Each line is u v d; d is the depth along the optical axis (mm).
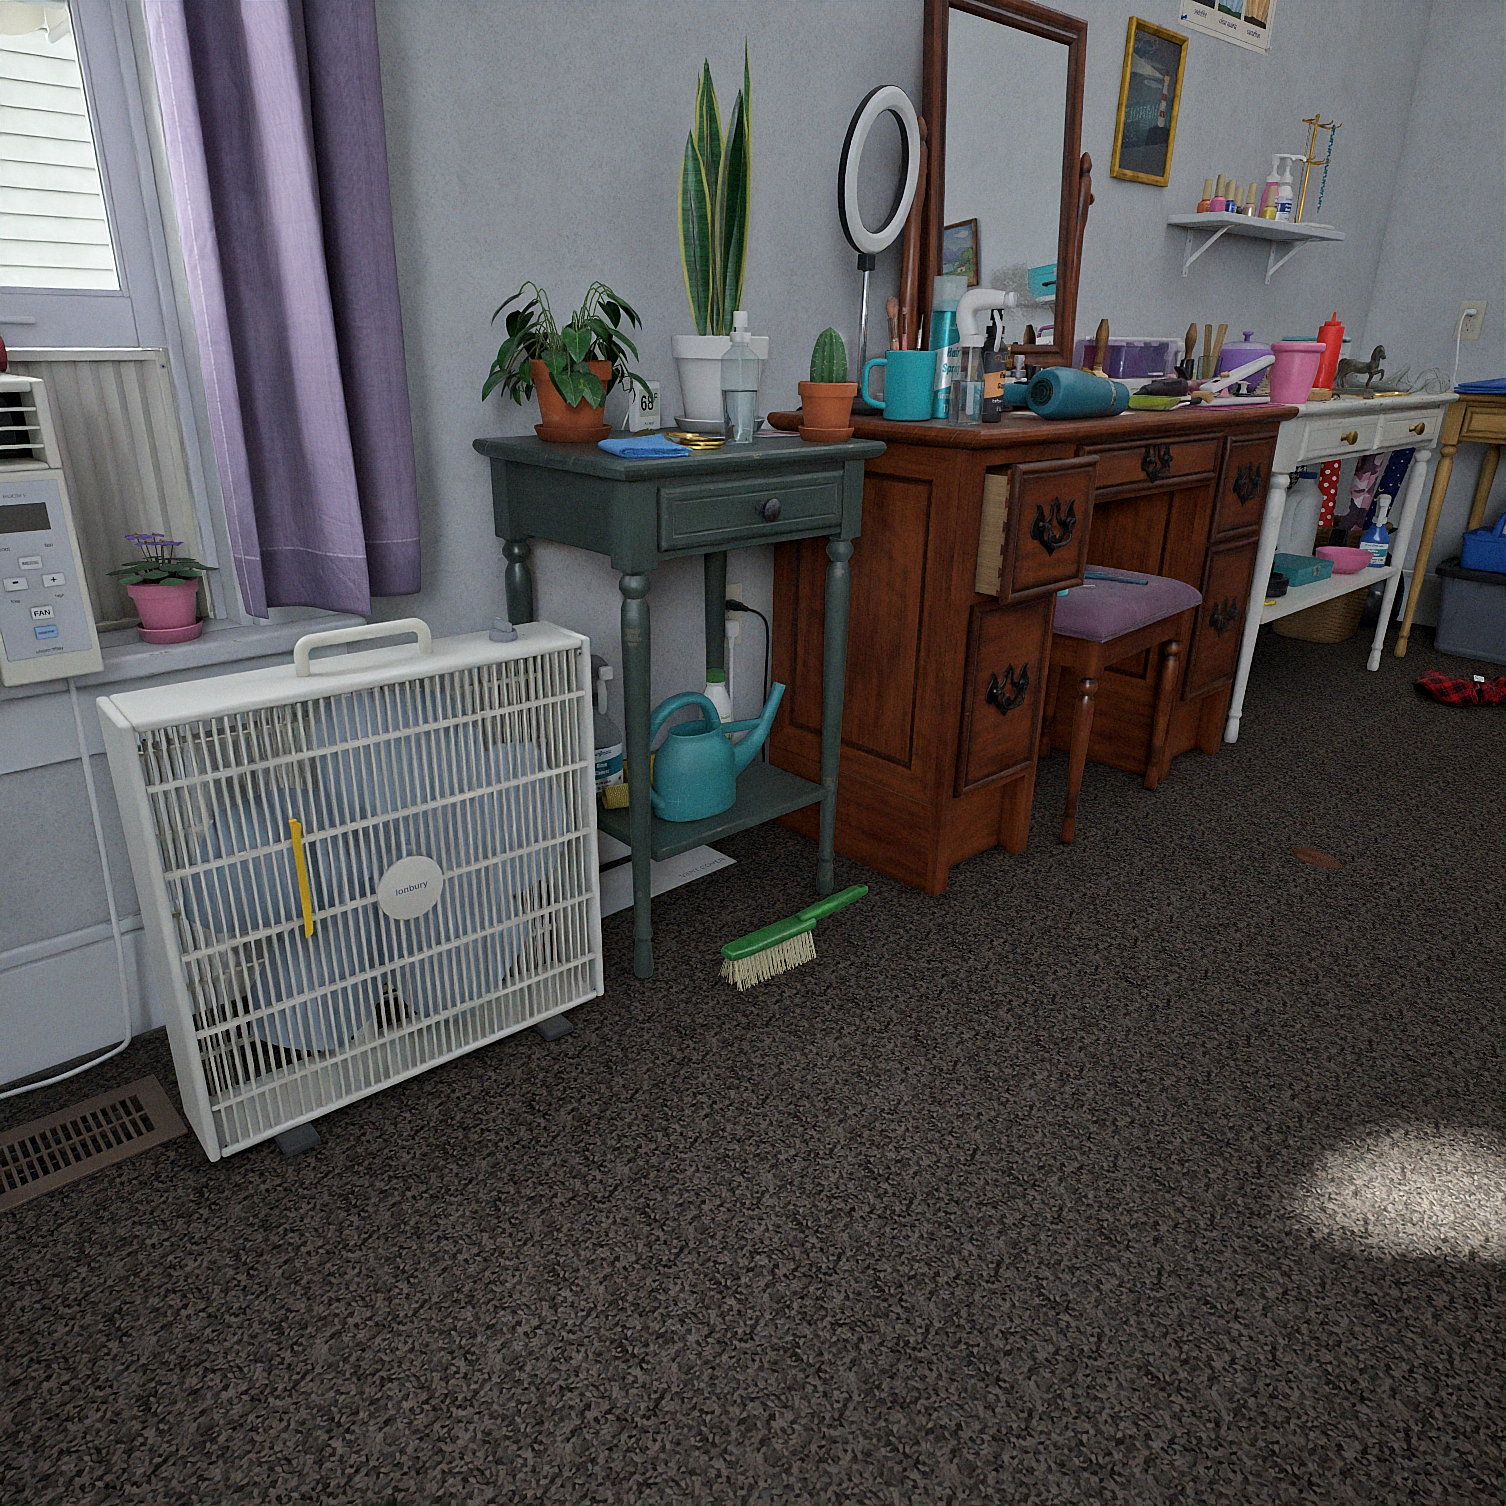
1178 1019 1498
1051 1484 889
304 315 1145
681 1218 1149
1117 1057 1417
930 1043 1439
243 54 1089
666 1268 1088
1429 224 3349
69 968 1348
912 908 1777
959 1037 1453
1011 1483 889
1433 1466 908
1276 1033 1472
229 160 1146
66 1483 878
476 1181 1195
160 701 1074
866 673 1812
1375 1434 934
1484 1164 1243
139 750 1349
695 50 1602
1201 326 2826
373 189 1197
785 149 1763
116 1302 1040
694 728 1647
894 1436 926
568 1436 921
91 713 1286
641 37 1539
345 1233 1124
